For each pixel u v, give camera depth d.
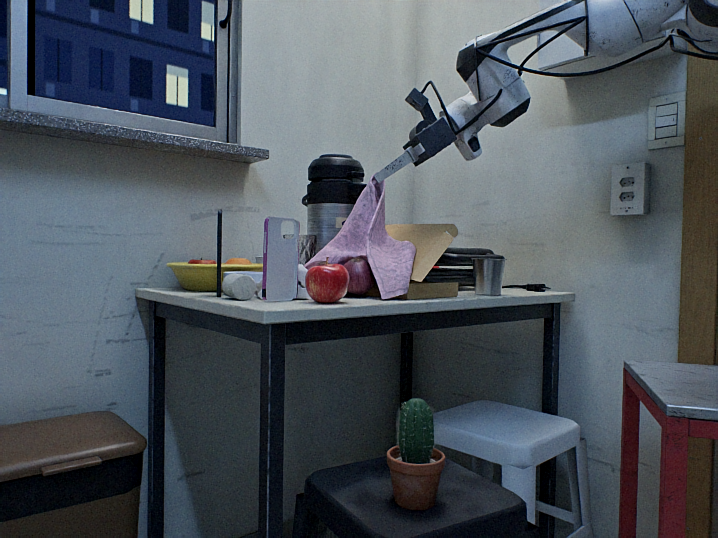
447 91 1.740
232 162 1.429
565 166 1.429
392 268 1.065
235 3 1.442
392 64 1.778
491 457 1.152
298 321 0.856
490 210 1.613
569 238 1.421
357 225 1.190
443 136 1.145
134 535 1.024
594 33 1.002
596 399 1.366
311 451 1.618
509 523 0.831
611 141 1.336
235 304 0.900
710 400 0.817
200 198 1.376
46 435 1.009
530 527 0.863
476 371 1.653
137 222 1.280
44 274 1.161
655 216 1.257
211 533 1.422
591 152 1.375
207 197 1.388
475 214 1.655
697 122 1.180
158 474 1.272
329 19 1.613
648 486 1.270
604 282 1.349
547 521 1.388
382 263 1.075
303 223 1.576
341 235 1.207
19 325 1.135
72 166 1.189
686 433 0.780
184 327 1.360
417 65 1.842
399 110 1.803
